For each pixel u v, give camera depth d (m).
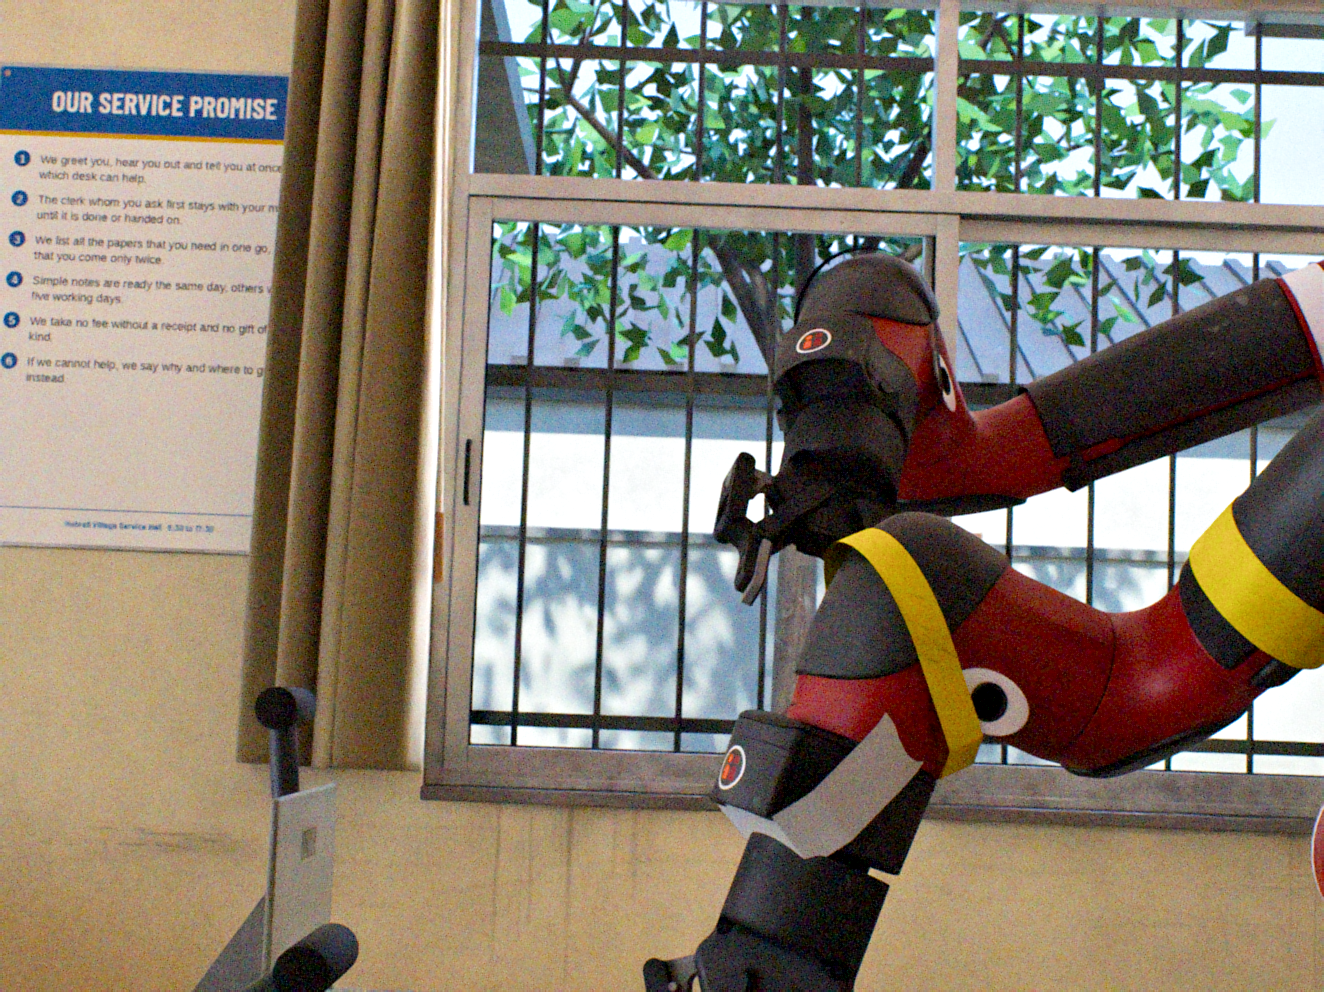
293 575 3.848
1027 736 1.168
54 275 4.066
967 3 4.203
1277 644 1.095
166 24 4.120
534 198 4.157
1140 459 1.559
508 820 3.981
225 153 4.088
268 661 3.930
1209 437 1.556
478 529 4.100
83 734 3.995
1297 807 4.039
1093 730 1.162
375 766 3.835
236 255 4.069
